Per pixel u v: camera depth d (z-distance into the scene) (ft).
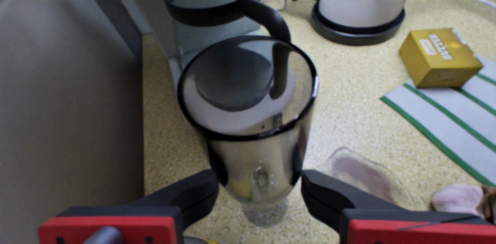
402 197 0.787
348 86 1.118
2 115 0.563
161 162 0.982
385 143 0.914
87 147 0.816
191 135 1.050
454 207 0.667
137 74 1.576
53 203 0.617
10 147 0.556
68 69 0.855
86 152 0.802
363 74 1.154
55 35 0.851
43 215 0.581
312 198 0.377
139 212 0.229
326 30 1.315
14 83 0.623
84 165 0.772
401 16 1.301
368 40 1.248
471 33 1.237
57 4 0.932
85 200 0.728
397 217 0.212
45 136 0.659
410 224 0.201
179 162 0.972
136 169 1.123
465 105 0.974
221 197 0.861
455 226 0.199
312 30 1.431
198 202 0.373
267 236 0.763
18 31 0.696
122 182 0.964
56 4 0.926
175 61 1.180
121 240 0.211
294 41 1.384
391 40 1.285
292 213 0.797
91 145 0.841
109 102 1.070
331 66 1.216
